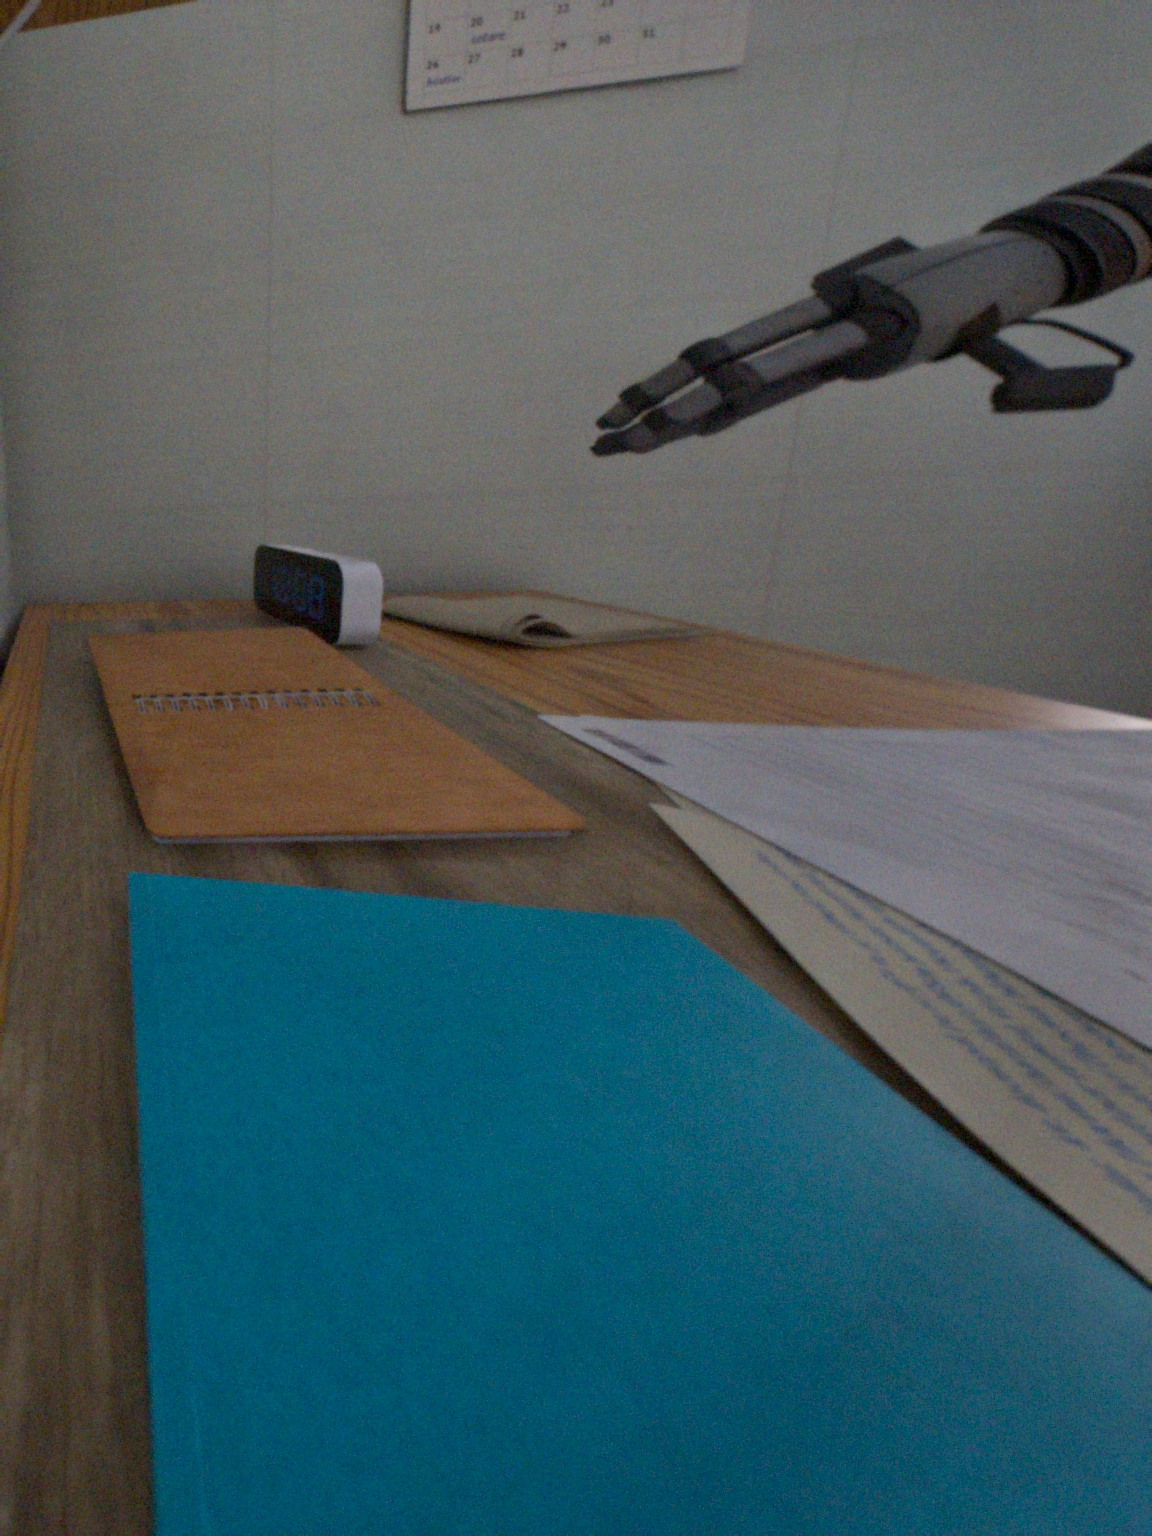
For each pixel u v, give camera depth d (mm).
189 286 559
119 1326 81
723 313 499
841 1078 97
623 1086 99
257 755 229
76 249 568
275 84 518
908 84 452
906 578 513
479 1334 72
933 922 136
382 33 499
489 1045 108
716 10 458
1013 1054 106
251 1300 76
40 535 625
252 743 239
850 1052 111
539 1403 66
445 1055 107
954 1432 61
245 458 580
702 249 493
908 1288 72
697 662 329
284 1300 76
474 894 160
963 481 494
